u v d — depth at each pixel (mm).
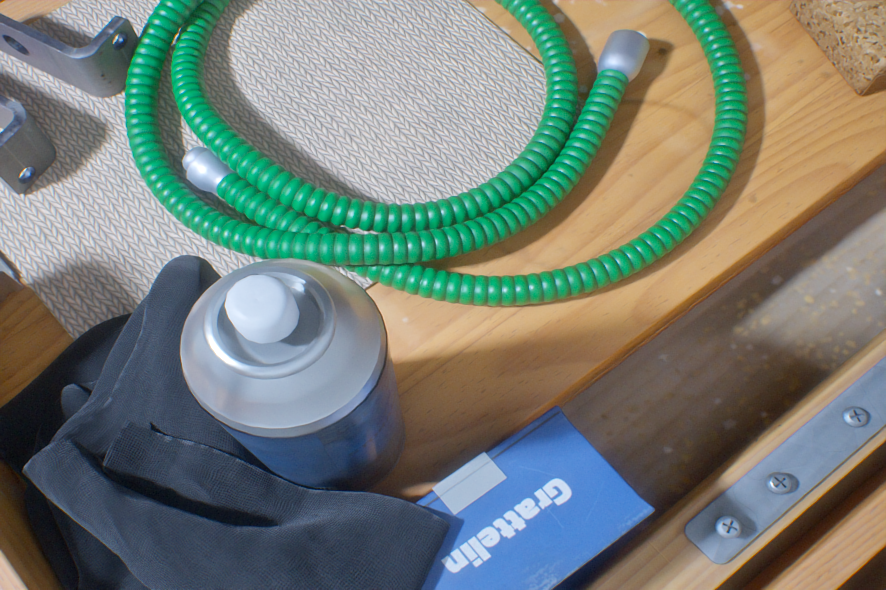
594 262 395
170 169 414
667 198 423
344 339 238
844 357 439
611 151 433
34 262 410
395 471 374
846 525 367
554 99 426
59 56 419
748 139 435
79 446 330
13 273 405
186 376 249
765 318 447
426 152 431
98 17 464
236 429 250
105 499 307
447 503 311
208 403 245
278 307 219
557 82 429
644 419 428
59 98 445
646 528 400
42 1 471
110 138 435
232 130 405
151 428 342
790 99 443
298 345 236
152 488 328
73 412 367
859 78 434
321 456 280
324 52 454
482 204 404
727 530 342
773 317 448
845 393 369
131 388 355
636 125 438
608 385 435
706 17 445
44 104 443
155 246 413
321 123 438
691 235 415
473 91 444
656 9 465
